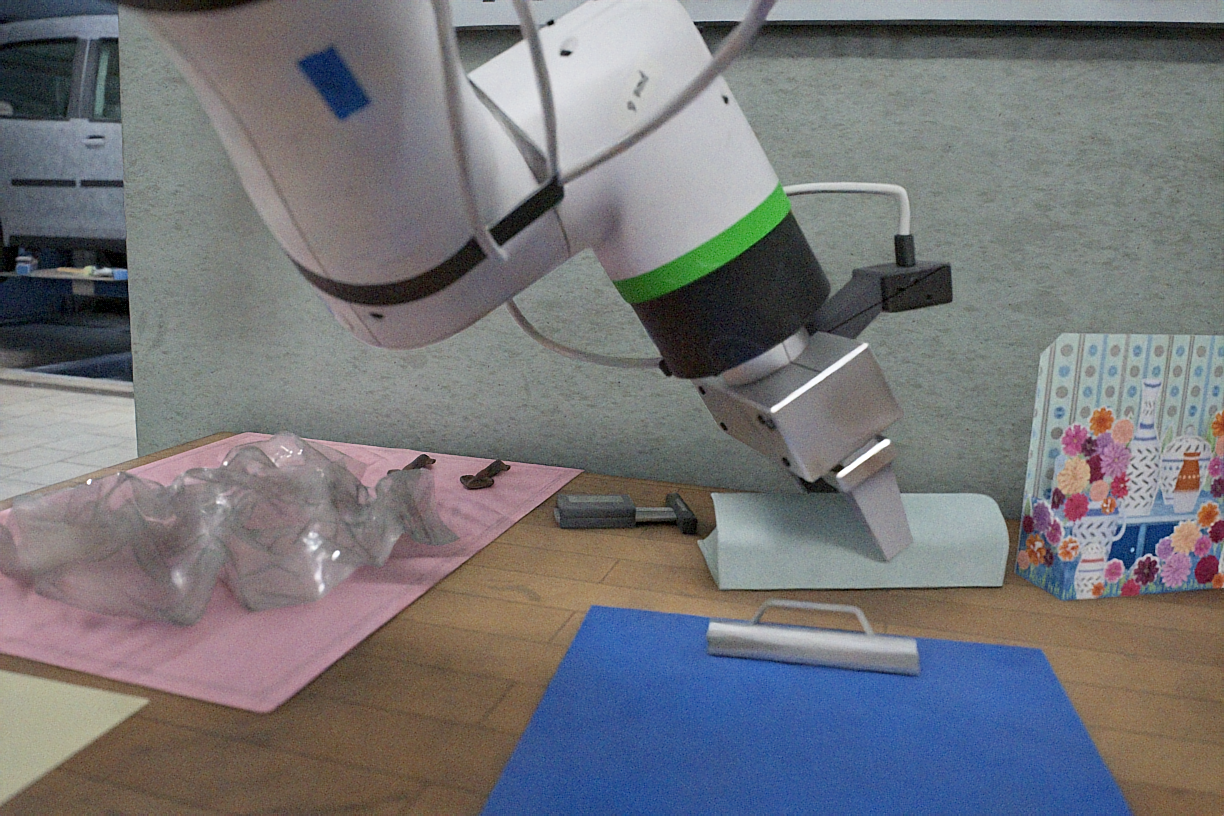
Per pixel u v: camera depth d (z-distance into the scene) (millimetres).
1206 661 470
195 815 326
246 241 855
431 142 365
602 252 511
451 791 347
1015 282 686
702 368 517
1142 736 398
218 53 286
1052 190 669
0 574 522
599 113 455
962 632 499
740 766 365
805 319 505
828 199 712
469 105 389
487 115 450
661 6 473
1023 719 405
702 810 337
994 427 707
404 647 461
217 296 874
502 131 448
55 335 7622
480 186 413
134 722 382
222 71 297
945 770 365
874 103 692
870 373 500
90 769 348
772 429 496
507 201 448
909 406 721
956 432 715
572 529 642
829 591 550
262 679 421
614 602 524
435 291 438
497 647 465
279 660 439
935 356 710
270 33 279
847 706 413
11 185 6141
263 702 401
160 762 356
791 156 714
